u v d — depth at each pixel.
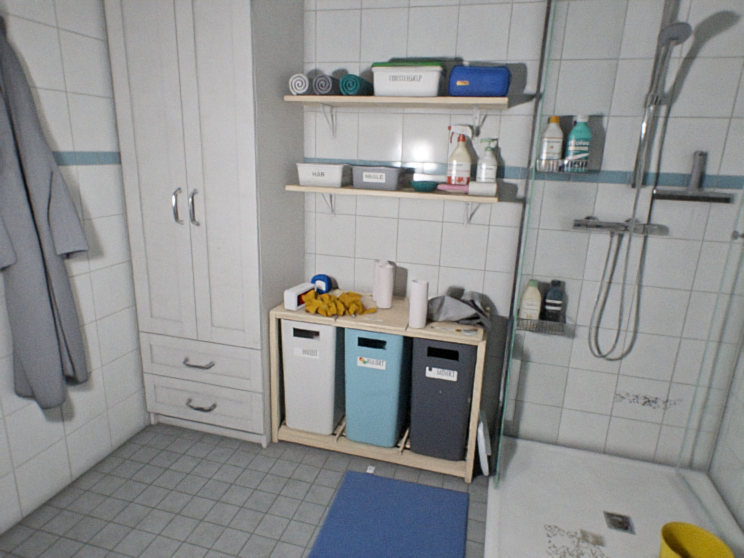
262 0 1.702
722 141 1.745
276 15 1.808
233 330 1.984
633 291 1.953
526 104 1.886
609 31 1.754
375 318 1.923
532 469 2.030
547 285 2.038
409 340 2.066
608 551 1.628
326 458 2.064
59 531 1.639
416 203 2.100
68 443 1.832
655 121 1.785
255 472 1.961
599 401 2.102
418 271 2.176
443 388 1.897
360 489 1.878
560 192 1.933
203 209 1.878
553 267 2.012
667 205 1.843
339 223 2.221
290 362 2.061
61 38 1.632
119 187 1.937
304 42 2.057
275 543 1.617
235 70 1.702
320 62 2.062
